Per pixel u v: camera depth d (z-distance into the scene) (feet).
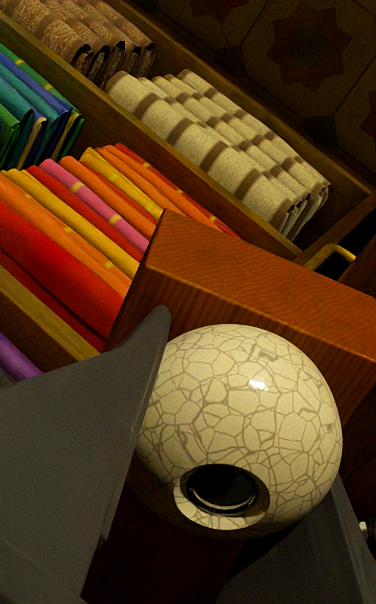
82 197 2.126
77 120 2.591
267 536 0.450
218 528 0.401
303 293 0.489
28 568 0.199
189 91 3.452
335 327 0.470
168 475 0.384
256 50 3.913
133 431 0.306
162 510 0.406
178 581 0.678
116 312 1.752
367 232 3.971
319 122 3.894
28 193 2.018
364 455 1.307
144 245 2.100
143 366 0.358
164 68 3.748
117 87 3.053
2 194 1.882
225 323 0.454
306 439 0.378
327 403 0.394
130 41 3.515
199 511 0.401
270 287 0.477
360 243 4.006
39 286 1.822
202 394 0.373
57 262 1.780
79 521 0.232
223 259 0.481
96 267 1.842
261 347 0.394
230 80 3.922
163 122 3.016
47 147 2.565
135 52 3.578
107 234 2.048
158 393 0.384
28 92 2.444
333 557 0.389
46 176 2.088
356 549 0.388
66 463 0.250
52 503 0.229
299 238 3.730
